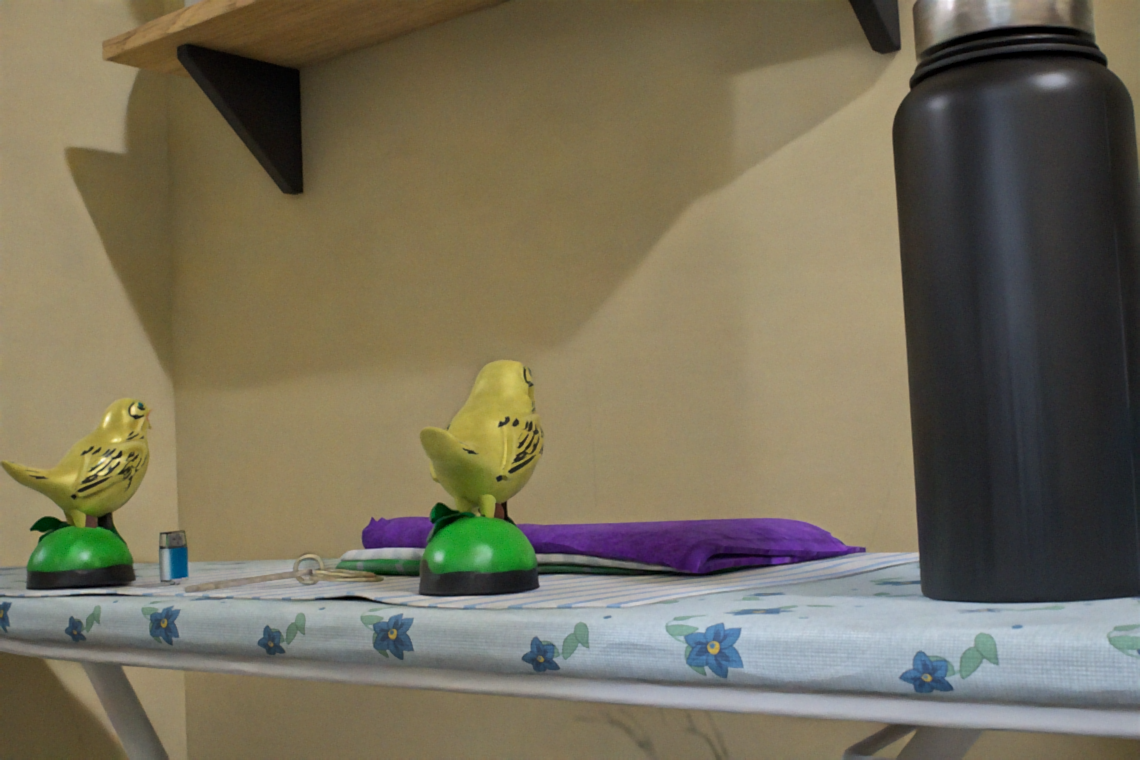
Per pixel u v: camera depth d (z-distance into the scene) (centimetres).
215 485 137.5
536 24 113.7
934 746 65.6
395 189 123.2
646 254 106.6
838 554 80.5
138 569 106.7
